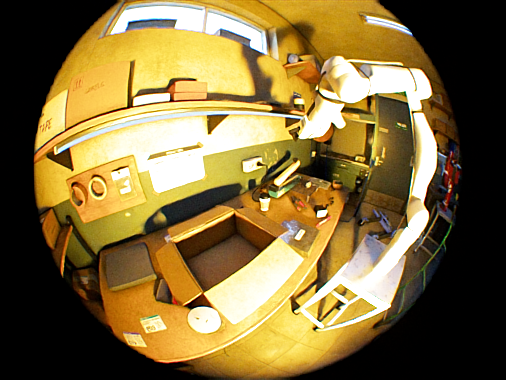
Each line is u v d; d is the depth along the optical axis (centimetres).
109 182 37.4
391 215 137.6
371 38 49.4
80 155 23.9
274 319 57.6
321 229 59.6
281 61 95.1
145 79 38.4
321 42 115.1
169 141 56.7
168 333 11.0
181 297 20.9
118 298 14.0
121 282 20.7
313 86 138.8
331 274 90.3
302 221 67.7
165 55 39.4
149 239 51.9
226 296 22.7
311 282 88.3
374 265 27.2
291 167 101.0
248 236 55.3
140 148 47.2
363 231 132.1
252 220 51.1
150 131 48.7
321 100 25.1
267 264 32.5
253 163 93.8
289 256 35.4
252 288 25.7
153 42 31.2
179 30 36.0
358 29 48.4
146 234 54.8
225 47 58.4
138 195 49.2
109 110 20.1
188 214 72.9
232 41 59.3
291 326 47.6
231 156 85.7
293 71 99.5
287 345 28.3
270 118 102.8
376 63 11.2
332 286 33.5
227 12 51.6
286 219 70.8
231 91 72.4
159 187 57.6
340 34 77.6
